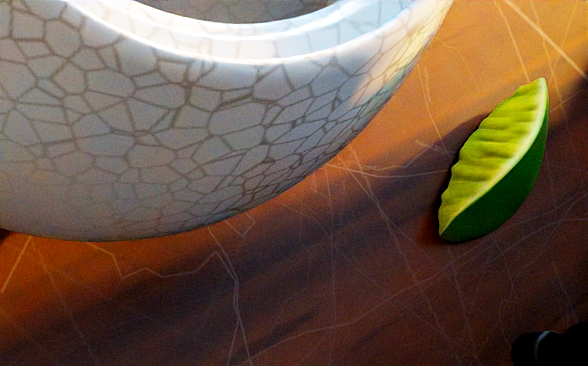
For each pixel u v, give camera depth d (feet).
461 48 0.973
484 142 0.940
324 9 0.628
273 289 0.870
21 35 0.565
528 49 1.001
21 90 0.588
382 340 0.900
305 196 0.893
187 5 0.855
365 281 0.902
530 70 0.999
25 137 0.612
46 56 0.571
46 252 0.804
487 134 0.945
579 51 1.024
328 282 0.889
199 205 0.688
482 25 0.986
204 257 0.852
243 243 0.866
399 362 0.903
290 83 0.607
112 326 0.815
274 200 0.882
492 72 0.982
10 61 0.576
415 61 0.712
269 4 0.870
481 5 0.988
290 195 0.888
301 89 0.616
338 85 0.634
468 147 0.945
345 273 0.896
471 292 0.940
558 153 0.997
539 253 0.973
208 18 0.859
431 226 0.934
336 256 0.895
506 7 0.999
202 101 0.598
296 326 0.873
